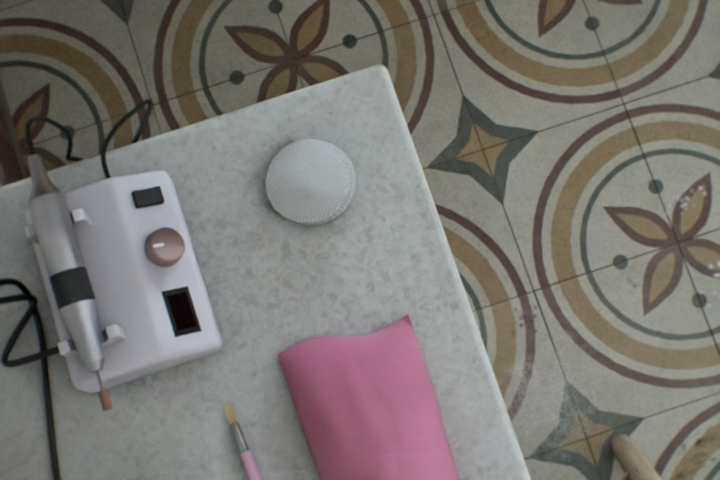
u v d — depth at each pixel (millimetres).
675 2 1714
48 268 806
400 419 826
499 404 863
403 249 885
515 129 1685
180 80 1709
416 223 888
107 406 796
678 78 1693
